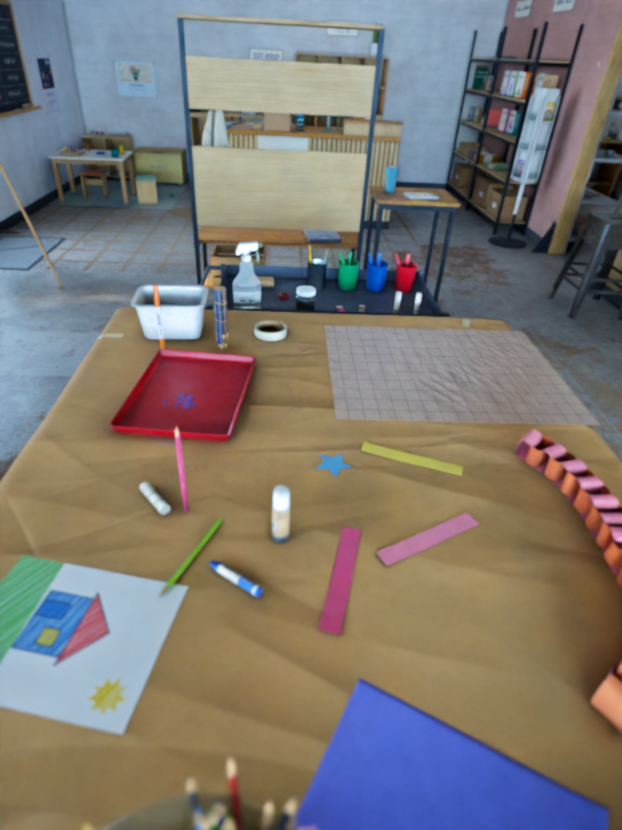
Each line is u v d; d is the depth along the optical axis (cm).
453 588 82.3
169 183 723.6
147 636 73.2
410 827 56.4
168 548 86.3
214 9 640.2
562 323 391.0
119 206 610.0
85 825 39.0
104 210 594.1
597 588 83.6
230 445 109.4
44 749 61.1
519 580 84.2
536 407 126.8
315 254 498.6
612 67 439.9
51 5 604.0
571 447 114.3
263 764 60.8
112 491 96.6
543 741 64.3
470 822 57.1
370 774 60.4
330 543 88.7
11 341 329.0
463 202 711.1
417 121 715.2
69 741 61.9
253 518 92.7
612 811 58.6
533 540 91.4
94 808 56.6
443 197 372.2
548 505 98.8
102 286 409.6
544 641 75.5
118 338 146.7
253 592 78.9
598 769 62.0
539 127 487.0
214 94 319.3
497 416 122.8
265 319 161.4
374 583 82.4
